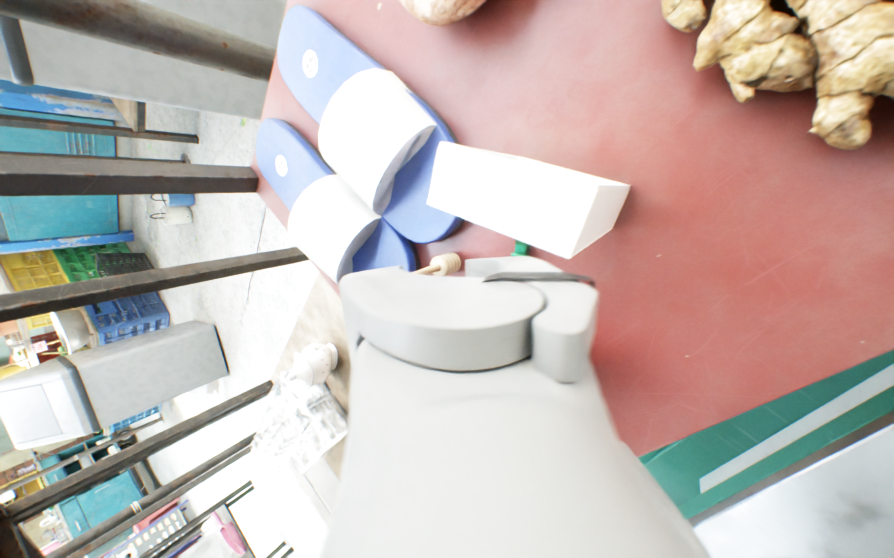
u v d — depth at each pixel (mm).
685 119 205
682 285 228
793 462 316
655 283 236
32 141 1754
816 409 433
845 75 150
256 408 2035
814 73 163
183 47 386
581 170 244
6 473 4798
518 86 254
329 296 827
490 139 276
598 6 215
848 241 181
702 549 112
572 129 241
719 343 224
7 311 384
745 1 163
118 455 821
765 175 192
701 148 205
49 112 1729
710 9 188
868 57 144
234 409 1064
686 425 248
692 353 235
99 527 1286
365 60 302
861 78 147
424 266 349
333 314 836
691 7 178
